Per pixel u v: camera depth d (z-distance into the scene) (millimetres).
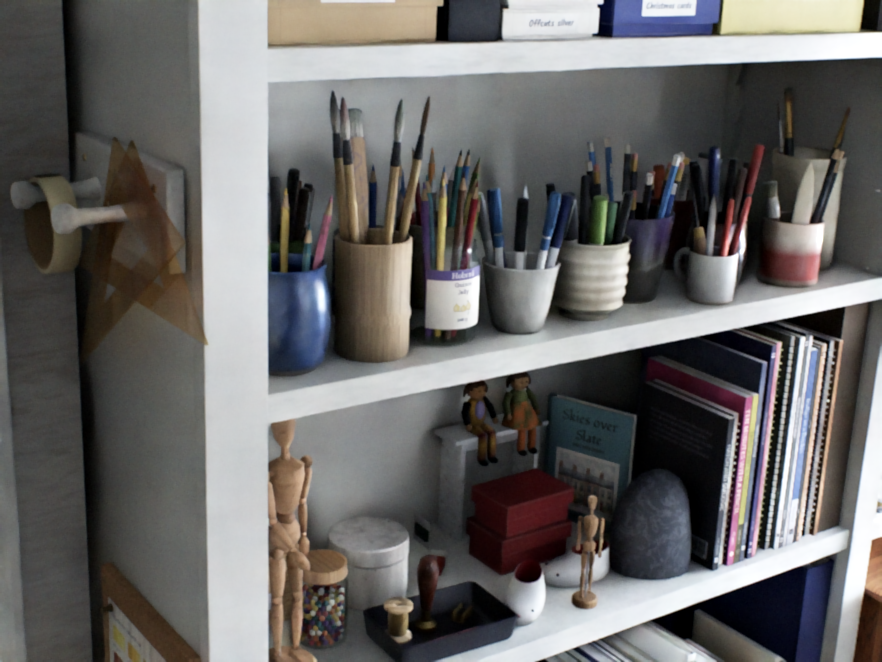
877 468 1754
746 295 1552
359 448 1630
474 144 1606
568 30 1278
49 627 1386
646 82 1741
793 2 1450
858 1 1511
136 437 1277
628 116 1739
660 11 1337
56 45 1226
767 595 1830
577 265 1394
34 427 1316
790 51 1445
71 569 1383
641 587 1591
